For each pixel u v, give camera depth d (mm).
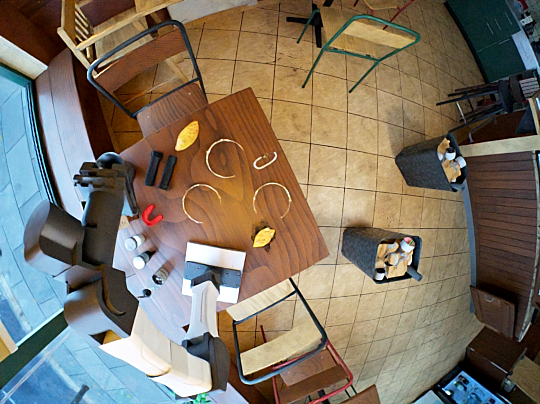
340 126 1525
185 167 685
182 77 1159
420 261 1741
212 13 1166
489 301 1409
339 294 1625
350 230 1491
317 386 831
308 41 1446
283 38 1414
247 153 711
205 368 274
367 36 806
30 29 464
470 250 1867
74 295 166
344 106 1520
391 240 1231
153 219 663
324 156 1522
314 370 1150
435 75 1650
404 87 1594
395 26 670
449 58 1681
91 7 664
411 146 1500
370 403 919
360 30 766
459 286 1902
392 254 1088
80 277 178
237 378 1327
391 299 1720
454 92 1706
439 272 1806
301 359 702
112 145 1225
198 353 320
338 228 1577
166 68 1311
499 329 1430
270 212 736
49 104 664
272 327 1563
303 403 1696
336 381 819
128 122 1304
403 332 1797
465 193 1742
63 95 675
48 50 629
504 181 1219
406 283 1733
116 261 776
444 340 1970
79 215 737
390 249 1143
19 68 498
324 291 1601
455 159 1199
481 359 1772
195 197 697
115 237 244
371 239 1184
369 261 1162
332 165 1536
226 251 706
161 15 1040
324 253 776
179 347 259
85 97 994
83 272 175
